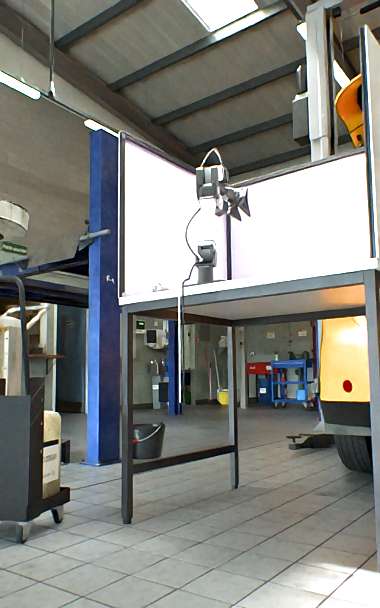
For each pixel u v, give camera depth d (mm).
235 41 9503
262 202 2964
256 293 1889
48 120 9547
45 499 2065
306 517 2275
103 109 10765
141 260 2459
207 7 8804
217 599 1438
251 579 1577
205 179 2210
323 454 4135
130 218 2419
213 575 1613
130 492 2223
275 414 8855
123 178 2380
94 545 1927
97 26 9044
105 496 2744
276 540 1953
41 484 2034
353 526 2121
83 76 10217
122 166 2374
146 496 2730
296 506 2468
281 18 8901
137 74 10372
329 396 2919
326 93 5291
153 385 11220
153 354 11506
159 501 2613
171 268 2637
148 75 10237
